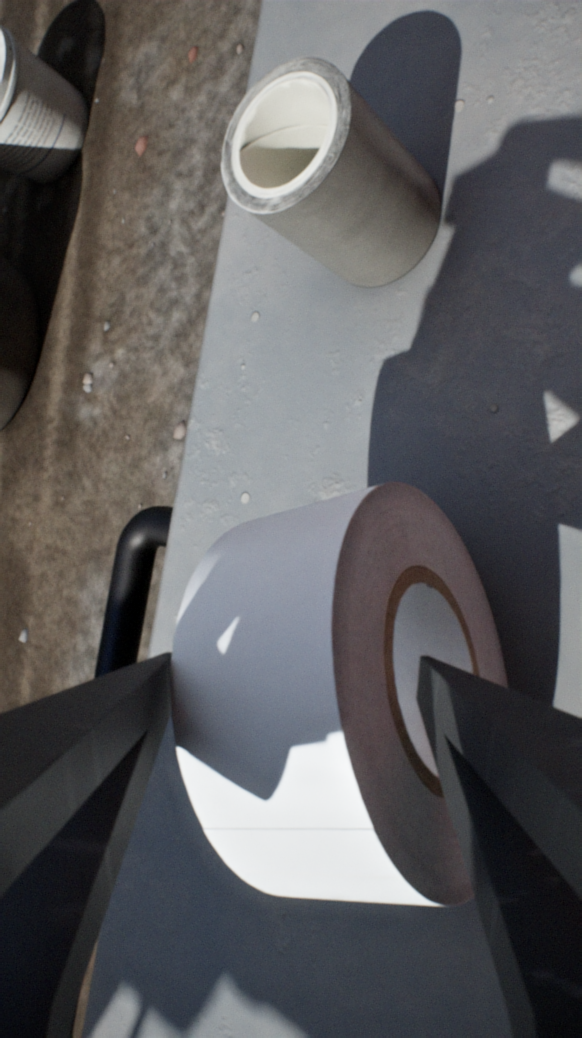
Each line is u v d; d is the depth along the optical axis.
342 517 0.135
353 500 0.141
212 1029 0.221
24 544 1.346
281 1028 0.208
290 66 0.173
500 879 0.105
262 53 0.247
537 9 0.194
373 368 0.211
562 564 0.177
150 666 0.131
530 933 0.098
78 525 1.268
